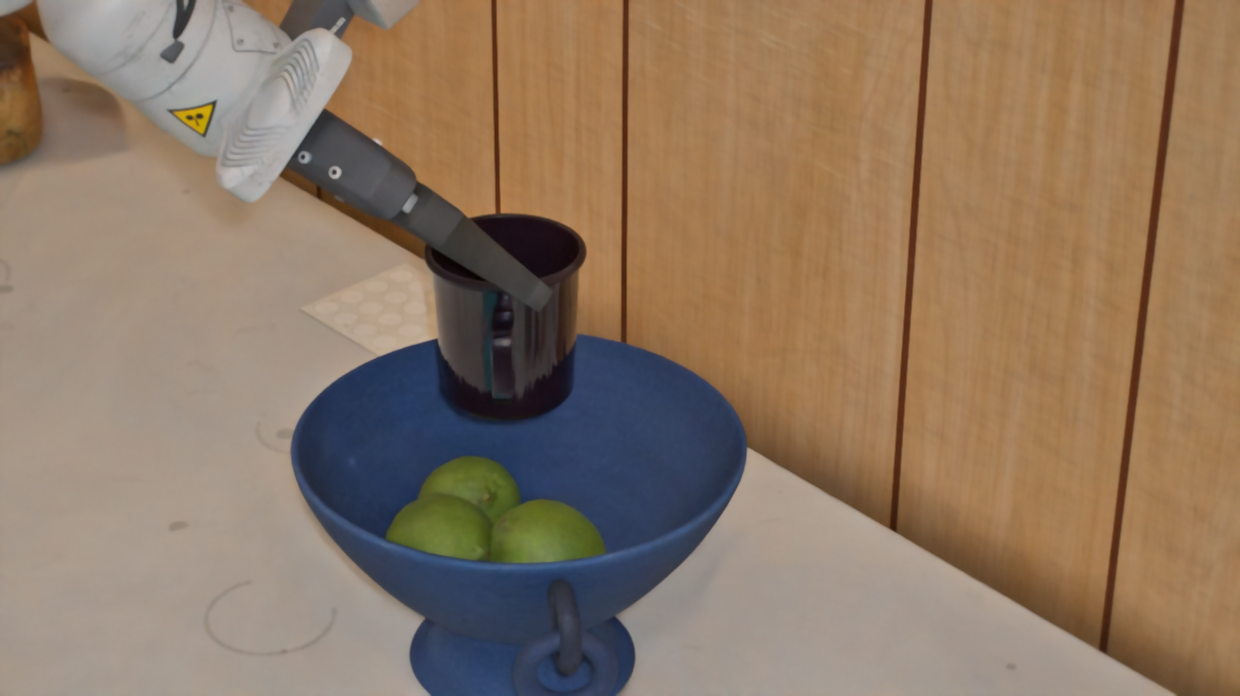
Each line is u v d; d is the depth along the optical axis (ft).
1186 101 4.885
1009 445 5.548
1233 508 5.140
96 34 4.199
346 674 5.361
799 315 5.909
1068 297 5.276
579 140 6.290
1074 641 5.467
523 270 4.732
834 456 5.985
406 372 5.451
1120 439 5.303
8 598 5.572
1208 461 5.147
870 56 5.462
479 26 6.432
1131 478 5.317
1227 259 4.940
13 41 7.229
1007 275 5.382
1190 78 4.860
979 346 5.514
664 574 5.005
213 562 5.686
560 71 6.254
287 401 6.236
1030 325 5.382
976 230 5.405
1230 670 5.294
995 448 5.582
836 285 5.782
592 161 6.280
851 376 5.848
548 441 5.508
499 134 6.522
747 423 6.180
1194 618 5.319
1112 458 5.337
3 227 6.954
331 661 5.396
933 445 5.724
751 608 5.557
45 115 7.517
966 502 5.708
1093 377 5.300
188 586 5.612
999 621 5.523
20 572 5.651
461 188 6.723
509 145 6.506
